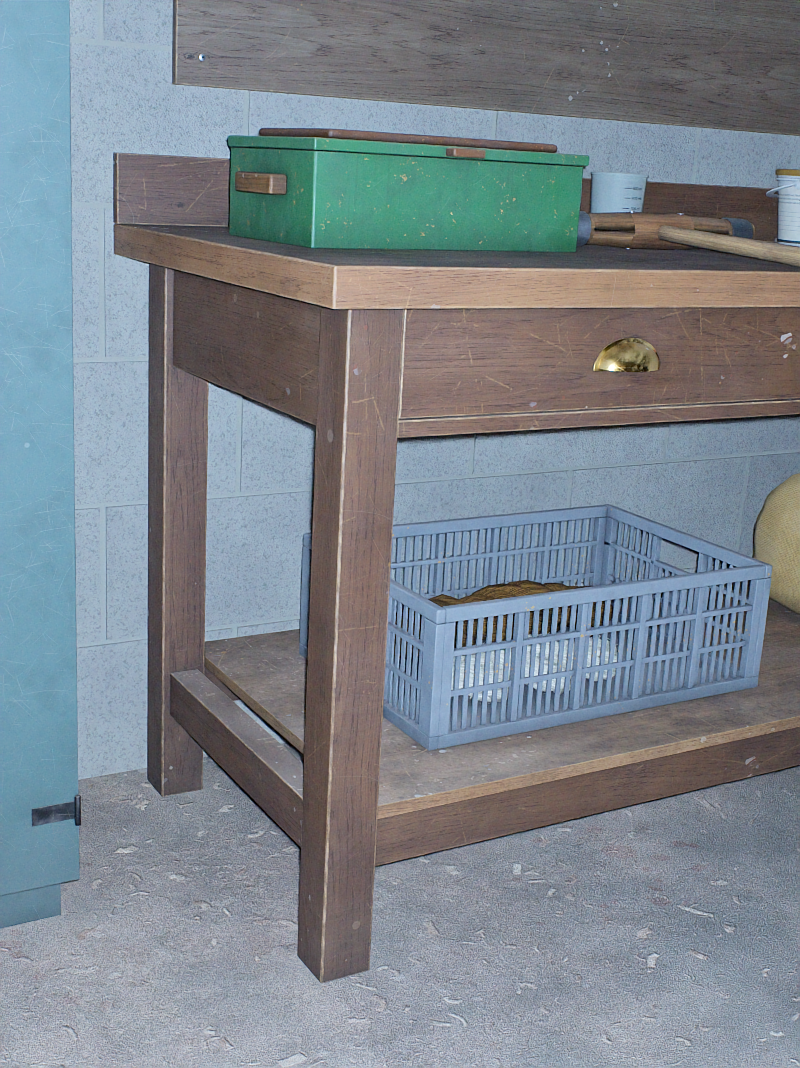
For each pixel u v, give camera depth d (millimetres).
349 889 1656
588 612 1902
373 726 1611
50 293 1517
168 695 2095
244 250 1578
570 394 1636
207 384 1995
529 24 2220
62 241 1509
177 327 1929
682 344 1705
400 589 1840
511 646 1840
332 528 1533
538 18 2226
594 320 1626
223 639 2190
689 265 1717
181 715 2058
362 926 1681
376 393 1496
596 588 1889
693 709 2006
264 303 1666
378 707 1607
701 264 1753
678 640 2006
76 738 1673
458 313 1527
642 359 1646
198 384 1988
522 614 1834
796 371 1818
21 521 1568
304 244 1654
